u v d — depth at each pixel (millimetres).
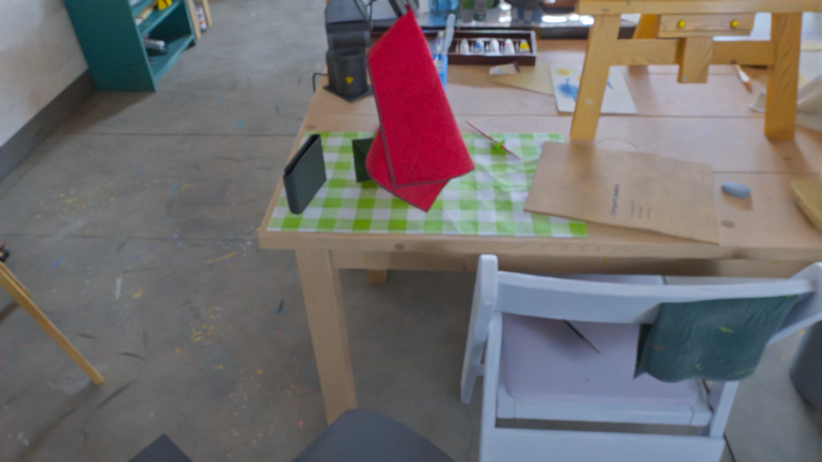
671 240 868
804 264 930
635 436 1008
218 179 2347
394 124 767
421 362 1632
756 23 3454
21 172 2421
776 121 1062
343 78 1218
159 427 1496
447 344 1678
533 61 1326
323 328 1081
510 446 1031
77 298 1856
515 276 785
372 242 894
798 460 1387
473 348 1007
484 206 941
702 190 954
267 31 3547
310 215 934
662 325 816
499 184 987
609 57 1041
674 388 1016
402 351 1663
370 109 1201
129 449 1451
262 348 1684
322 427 1484
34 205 2242
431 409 1516
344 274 1909
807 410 1487
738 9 958
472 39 1414
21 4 2461
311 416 1509
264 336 1717
